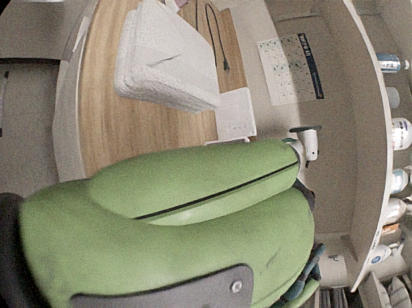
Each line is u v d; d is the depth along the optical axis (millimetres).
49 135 462
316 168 523
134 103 184
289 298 152
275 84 534
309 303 484
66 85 171
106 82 141
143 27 120
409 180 246
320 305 407
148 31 126
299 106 514
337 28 307
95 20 102
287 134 552
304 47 453
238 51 545
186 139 287
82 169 138
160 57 144
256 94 574
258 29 509
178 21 170
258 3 473
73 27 293
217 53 455
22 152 303
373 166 311
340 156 476
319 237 533
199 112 335
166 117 242
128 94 160
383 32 268
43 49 265
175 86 176
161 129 231
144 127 200
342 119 452
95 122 132
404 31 162
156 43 137
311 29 420
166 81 161
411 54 187
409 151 323
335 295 420
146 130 203
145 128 202
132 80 133
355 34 227
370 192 326
